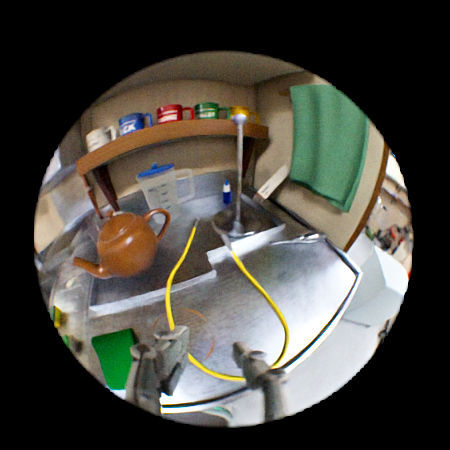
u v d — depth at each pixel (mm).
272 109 268
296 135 207
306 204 357
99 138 140
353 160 122
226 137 390
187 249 287
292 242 291
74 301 143
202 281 231
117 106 129
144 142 205
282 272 237
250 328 163
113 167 274
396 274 262
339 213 251
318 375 366
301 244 293
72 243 159
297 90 108
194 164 419
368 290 453
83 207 266
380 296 316
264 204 451
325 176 191
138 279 227
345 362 330
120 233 164
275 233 327
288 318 167
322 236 276
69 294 150
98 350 80
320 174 200
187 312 185
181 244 305
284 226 329
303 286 208
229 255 277
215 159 439
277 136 331
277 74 108
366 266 584
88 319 126
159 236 277
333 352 483
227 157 452
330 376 297
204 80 182
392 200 796
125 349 107
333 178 181
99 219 329
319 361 474
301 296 193
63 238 165
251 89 246
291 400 253
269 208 429
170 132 218
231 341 148
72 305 132
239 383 93
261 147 429
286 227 347
